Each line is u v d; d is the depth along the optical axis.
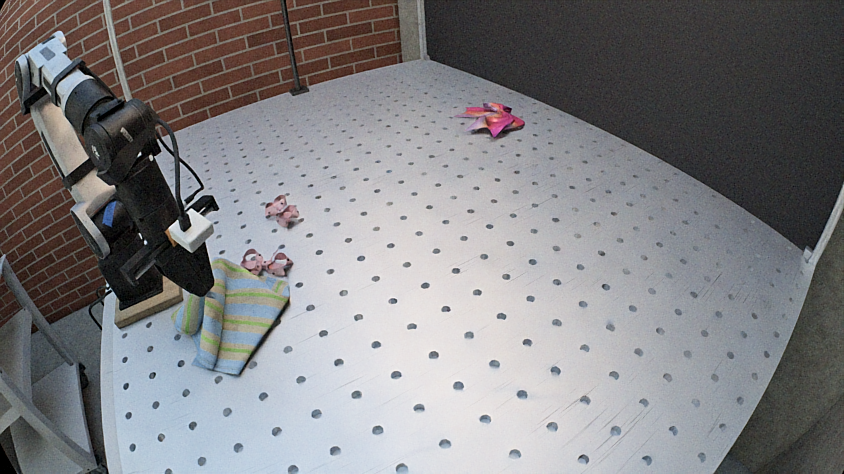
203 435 0.353
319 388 0.411
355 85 1.243
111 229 0.431
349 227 0.641
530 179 0.728
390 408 0.391
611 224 0.611
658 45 0.664
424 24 1.373
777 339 0.386
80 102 0.283
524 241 0.591
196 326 0.459
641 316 0.460
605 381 0.394
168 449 0.332
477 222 0.634
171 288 0.518
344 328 0.479
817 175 0.442
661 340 0.426
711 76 0.588
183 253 0.408
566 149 0.819
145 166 0.337
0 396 0.554
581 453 0.331
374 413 0.386
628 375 0.395
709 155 0.661
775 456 0.710
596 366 0.411
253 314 0.479
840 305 0.510
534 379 0.408
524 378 0.410
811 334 0.606
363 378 0.421
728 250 0.539
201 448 0.340
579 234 0.598
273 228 0.650
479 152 0.820
